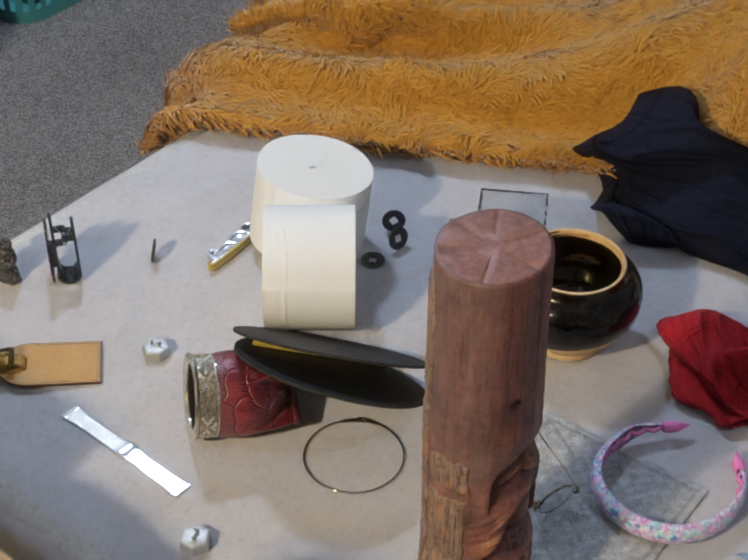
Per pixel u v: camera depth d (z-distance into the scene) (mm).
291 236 1584
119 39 3267
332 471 1507
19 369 1610
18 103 3079
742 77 1804
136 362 1630
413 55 2034
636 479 1490
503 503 1232
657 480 1489
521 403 1167
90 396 1591
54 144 2967
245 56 1971
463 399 1156
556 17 2033
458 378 1146
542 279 1102
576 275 1673
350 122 1916
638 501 1469
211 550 1431
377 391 1498
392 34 2044
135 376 1613
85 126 3014
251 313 1690
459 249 1117
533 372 1156
